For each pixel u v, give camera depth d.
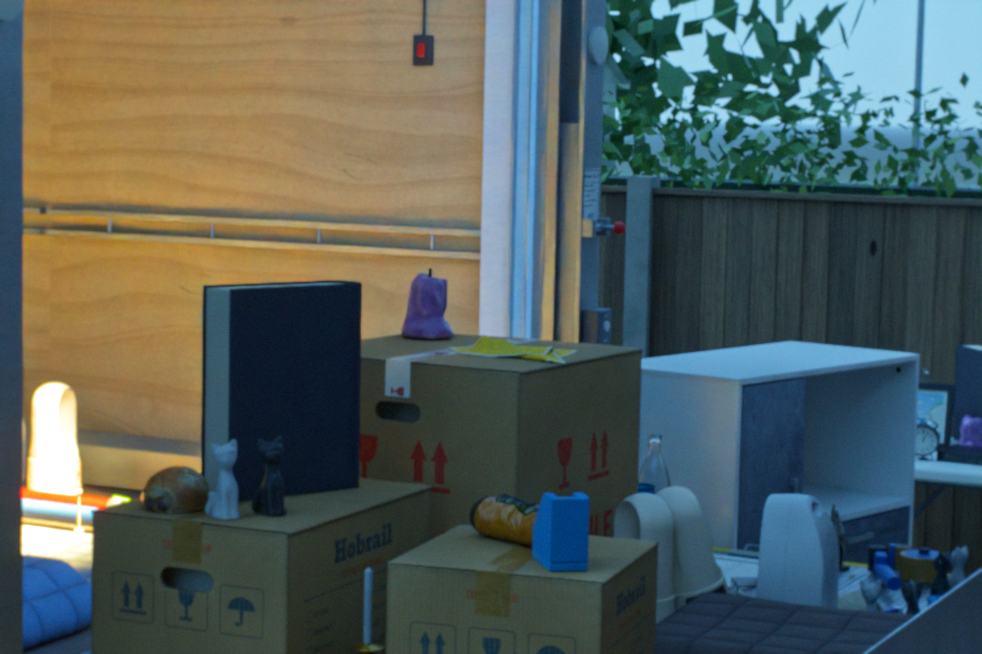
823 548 3.748
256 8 5.203
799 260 7.693
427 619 2.977
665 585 3.734
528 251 4.854
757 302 7.777
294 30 5.161
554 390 3.612
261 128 5.223
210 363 3.296
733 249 7.802
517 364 3.600
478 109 4.964
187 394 5.377
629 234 7.941
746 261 7.783
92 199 5.458
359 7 5.079
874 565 4.356
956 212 7.434
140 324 5.423
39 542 4.472
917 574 4.349
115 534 3.175
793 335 7.725
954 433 7.349
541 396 3.574
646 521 3.710
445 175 5.014
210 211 5.306
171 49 5.319
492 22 4.870
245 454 3.280
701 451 4.953
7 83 3.028
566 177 4.831
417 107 5.032
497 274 4.914
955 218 7.438
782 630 3.467
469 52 4.962
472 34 4.955
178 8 5.301
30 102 5.519
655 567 3.170
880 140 9.658
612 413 3.807
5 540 3.087
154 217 5.343
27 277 5.567
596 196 4.866
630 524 3.779
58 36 5.465
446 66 4.991
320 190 5.164
